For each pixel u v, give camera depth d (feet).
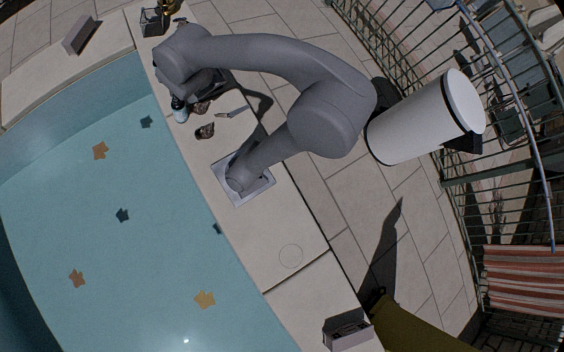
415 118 3.278
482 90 7.135
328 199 4.206
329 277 2.187
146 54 2.114
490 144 6.447
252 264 2.033
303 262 2.152
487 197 5.797
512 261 3.447
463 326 4.703
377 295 3.815
